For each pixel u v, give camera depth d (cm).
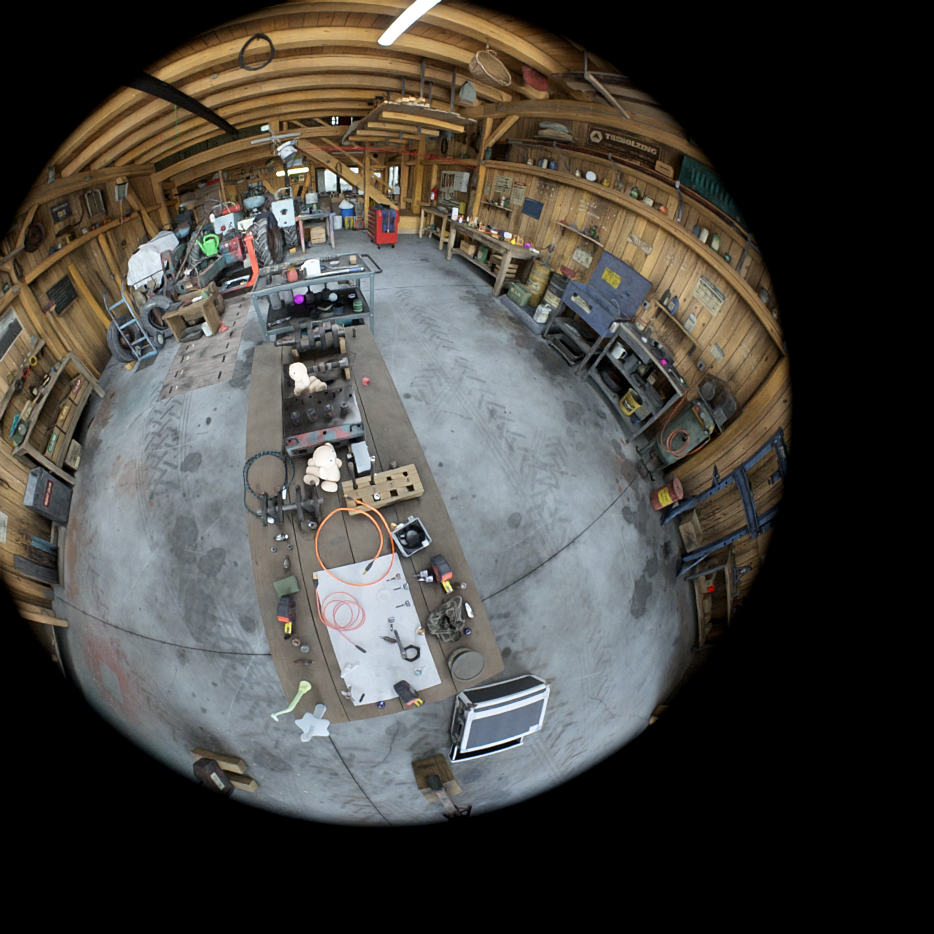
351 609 47.1
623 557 101.5
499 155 222.5
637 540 106.3
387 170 625.6
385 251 427.5
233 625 86.8
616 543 110.2
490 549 122.6
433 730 49.4
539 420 182.2
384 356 222.1
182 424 169.1
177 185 318.4
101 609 53.4
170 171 233.4
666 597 60.1
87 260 136.1
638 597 75.1
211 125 170.6
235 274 377.1
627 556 100.8
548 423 180.4
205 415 176.0
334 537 59.1
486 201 312.1
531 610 95.0
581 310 191.4
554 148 128.0
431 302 292.0
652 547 97.4
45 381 86.1
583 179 128.3
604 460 156.2
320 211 394.6
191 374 206.6
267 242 303.1
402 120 155.7
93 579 66.1
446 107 217.6
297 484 62.0
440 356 225.2
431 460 160.0
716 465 66.2
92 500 108.4
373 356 102.7
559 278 217.1
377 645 41.3
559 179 159.4
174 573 97.7
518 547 121.6
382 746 41.9
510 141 167.4
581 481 146.2
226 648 75.8
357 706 29.2
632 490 135.0
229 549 116.0
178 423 169.4
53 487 75.4
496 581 109.9
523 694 48.3
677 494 92.4
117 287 233.4
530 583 106.2
